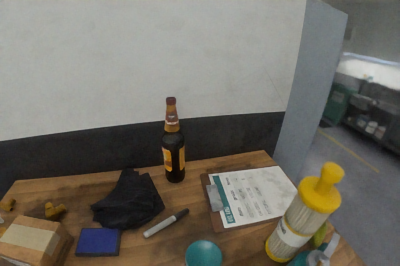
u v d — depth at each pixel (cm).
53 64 36.9
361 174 213.5
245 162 64.9
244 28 46.6
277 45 52.1
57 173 53.6
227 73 53.2
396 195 169.1
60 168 53.0
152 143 58.9
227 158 66.9
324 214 22.5
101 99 46.3
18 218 28.1
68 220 38.2
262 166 62.9
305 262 24.9
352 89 330.7
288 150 99.5
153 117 54.2
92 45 38.1
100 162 56.8
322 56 71.3
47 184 48.1
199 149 65.8
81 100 44.5
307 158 251.8
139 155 59.9
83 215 40.4
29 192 43.7
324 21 61.5
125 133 54.1
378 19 248.0
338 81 391.8
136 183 51.7
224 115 61.1
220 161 65.1
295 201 26.4
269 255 33.3
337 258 30.8
